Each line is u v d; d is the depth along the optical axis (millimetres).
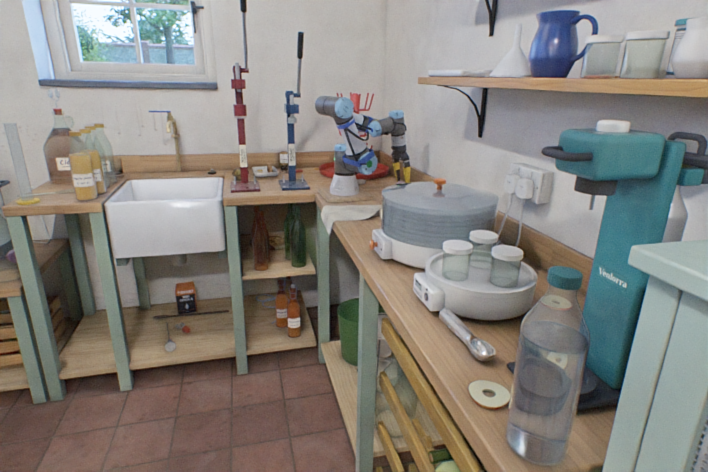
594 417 717
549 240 1231
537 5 1252
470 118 1642
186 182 2296
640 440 491
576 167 641
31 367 1980
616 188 715
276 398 2082
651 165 626
